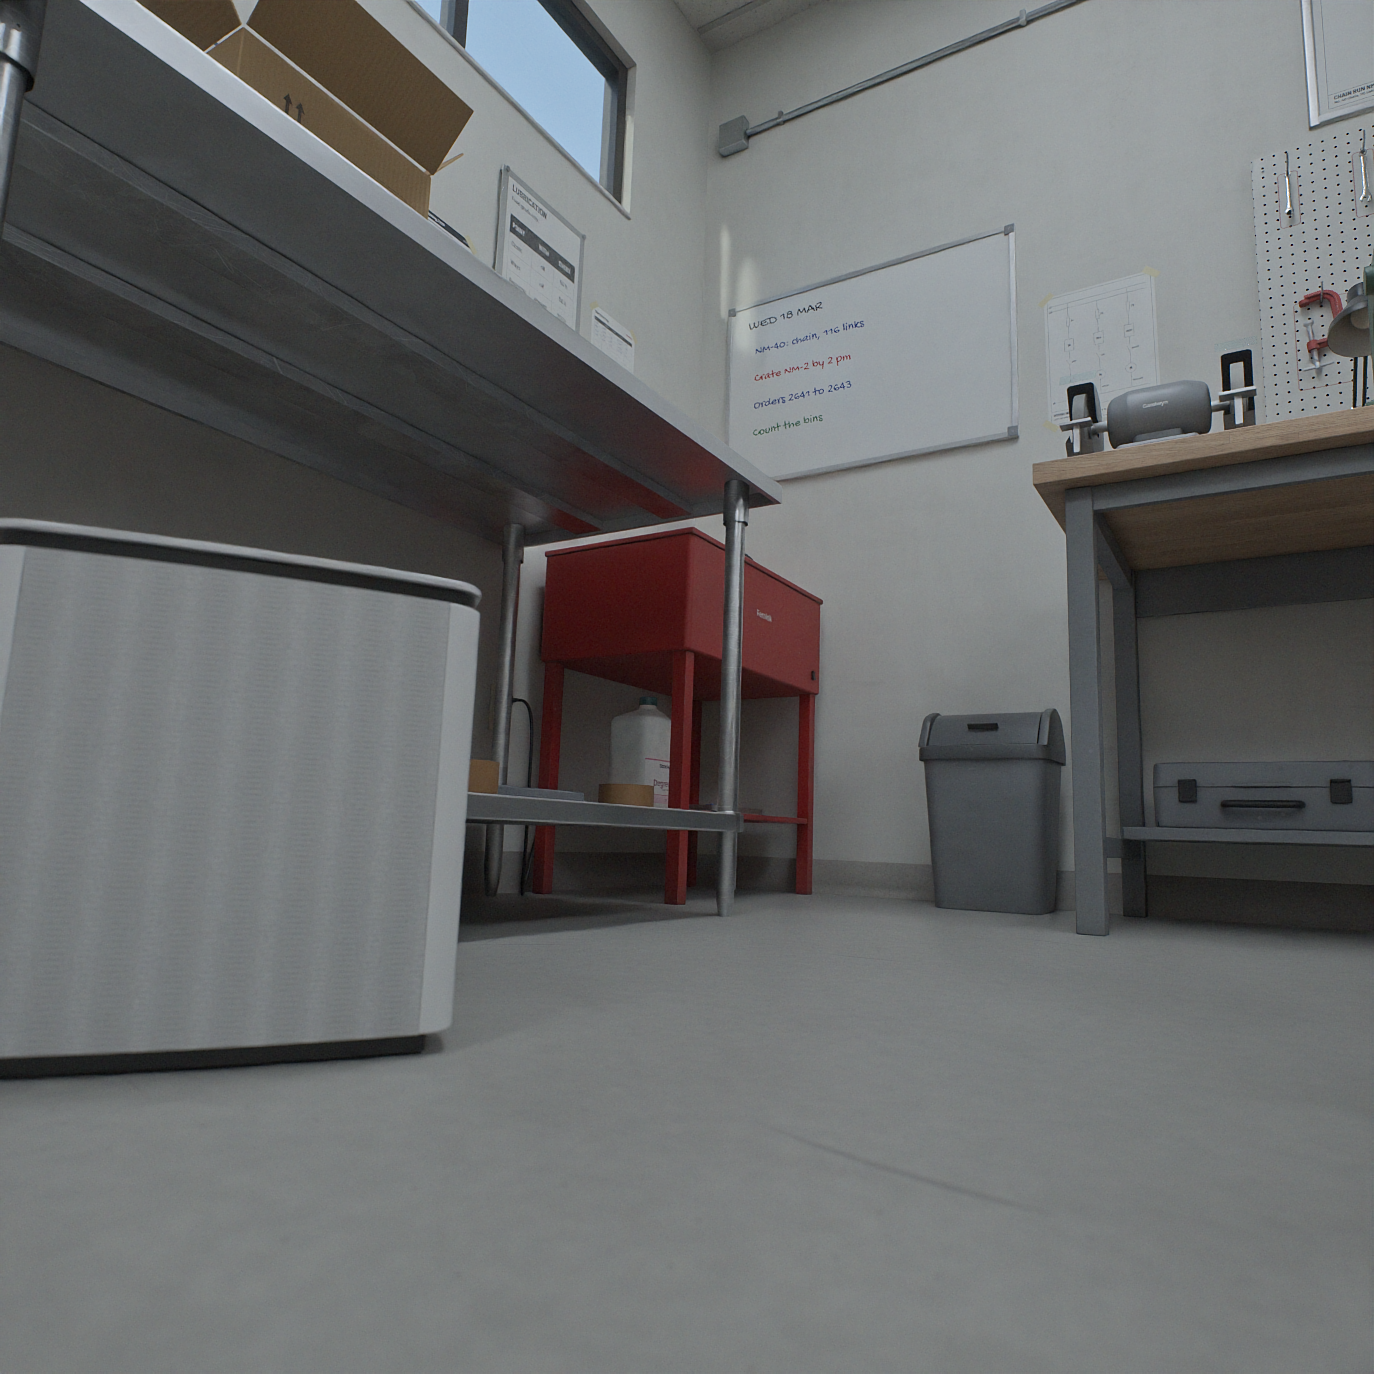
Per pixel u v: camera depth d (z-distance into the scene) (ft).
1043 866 7.233
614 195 9.612
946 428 8.990
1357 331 6.527
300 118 3.624
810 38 10.562
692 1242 1.165
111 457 5.138
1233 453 5.430
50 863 1.799
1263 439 5.348
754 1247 1.157
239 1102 1.676
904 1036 2.460
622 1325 0.962
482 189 7.768
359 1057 2.032
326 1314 0.963
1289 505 6.200
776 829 9.371
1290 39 7.906
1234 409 5.800
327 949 1.976
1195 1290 1.085
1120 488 5.892
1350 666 7.053
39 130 3.244
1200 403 5.937
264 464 5.931
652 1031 2.410
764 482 6.312
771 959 3.943
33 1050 1.752
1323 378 7.348
